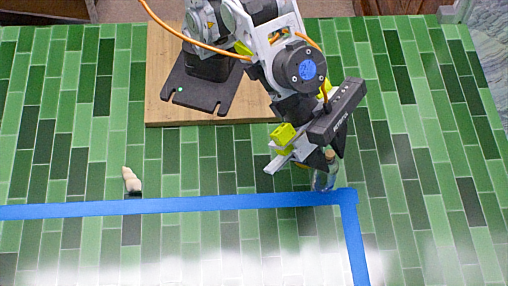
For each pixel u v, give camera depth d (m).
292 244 0.965
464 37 1.222
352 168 1.045
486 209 1.012
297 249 0.960
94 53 1.164
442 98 1.136
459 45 1.210
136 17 2.357
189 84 1.097
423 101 1.130
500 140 1.089
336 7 2.427
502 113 1.105
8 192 0.996
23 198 0.991
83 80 1.128
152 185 1.013
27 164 1.026
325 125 0.825
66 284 0.916
